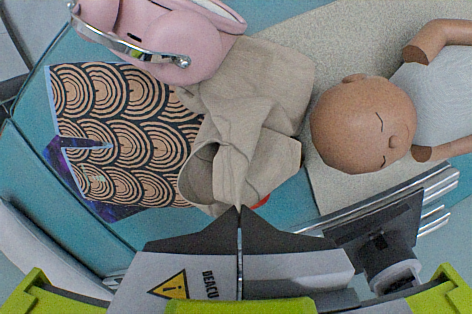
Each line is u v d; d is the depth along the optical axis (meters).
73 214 0.403
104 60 0.229
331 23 0.187
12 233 0.363
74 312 0.052
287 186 0.321
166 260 0.067
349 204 0.324
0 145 0.312
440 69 0.136
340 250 0.067
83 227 0.425
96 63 0.225
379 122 0.148
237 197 0.117
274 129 0.230
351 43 0.196
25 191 0.381
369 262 0.279
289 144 0.205
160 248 0.076
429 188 0.262
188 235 0.086
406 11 0.162
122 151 0.295
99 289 0.513
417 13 0.160
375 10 0.170
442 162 0.274
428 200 0.275
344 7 0.175
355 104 0.158
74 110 0.260
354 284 0.394
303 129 0.258
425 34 0.136
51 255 0.432
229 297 0.053
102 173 0.320
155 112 0.259
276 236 0.083
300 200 0.336
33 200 0.396
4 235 0.359
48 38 0.767
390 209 0.279
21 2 0.625
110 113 0.262
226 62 0.205
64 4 0.680
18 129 0.308
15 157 0.326
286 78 0.198
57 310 0.051
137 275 0.060
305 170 0.303
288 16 0.196
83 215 0.408
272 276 0.060
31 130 0.289
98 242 0.453
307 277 0.058
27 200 0.399
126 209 0.372
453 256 0.289
